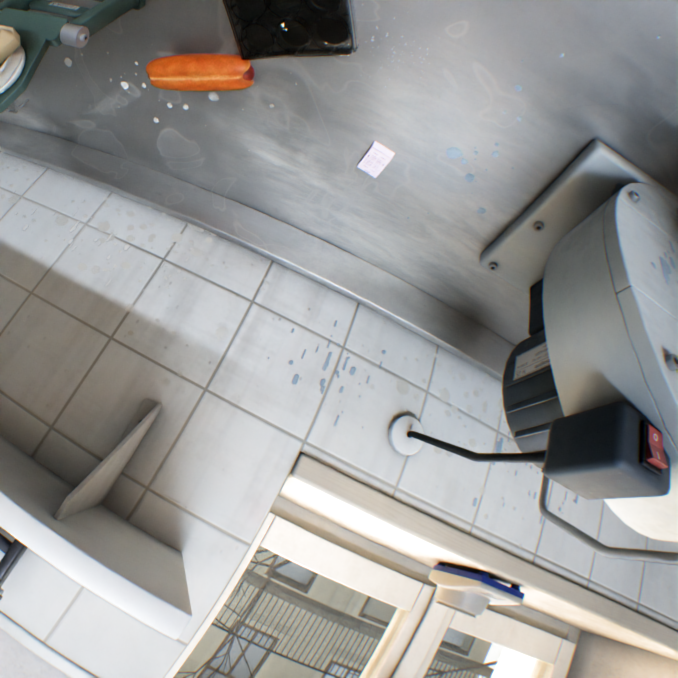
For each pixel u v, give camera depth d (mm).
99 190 663
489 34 204
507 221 329
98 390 509
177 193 623
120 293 570
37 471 404
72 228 630
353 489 412
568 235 214
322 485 420
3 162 723
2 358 541
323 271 538
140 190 632
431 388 460
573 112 195
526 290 352
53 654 358
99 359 528
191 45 404
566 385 176
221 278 566
